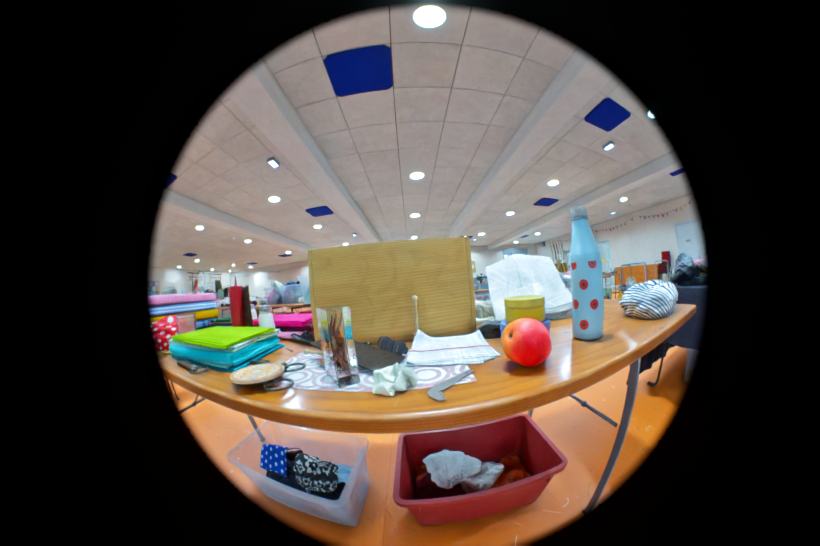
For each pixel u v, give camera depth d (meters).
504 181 3.477
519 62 1.080
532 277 0.642
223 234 4.281
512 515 0.400
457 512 0.411
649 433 0.447
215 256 6.200
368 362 0.324
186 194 1.769
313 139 2.075
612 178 3.095
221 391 0.178
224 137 1.275
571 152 2.564
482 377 0.270
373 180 3.623
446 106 1.869
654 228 4.083
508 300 0.378
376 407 0.210
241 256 7.429
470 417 0.197
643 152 1.796
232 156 1.691
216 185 2.097
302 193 3.541
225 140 1.333
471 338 0.455
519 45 0.860
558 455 0.457
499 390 0.226
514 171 3.068
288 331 0.568
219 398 0.171
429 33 0.836
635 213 4.854
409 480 0.562
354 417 0.190
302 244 7.393
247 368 0.251
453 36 0.867
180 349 0.219
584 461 0.547
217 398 0.171
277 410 0.181
